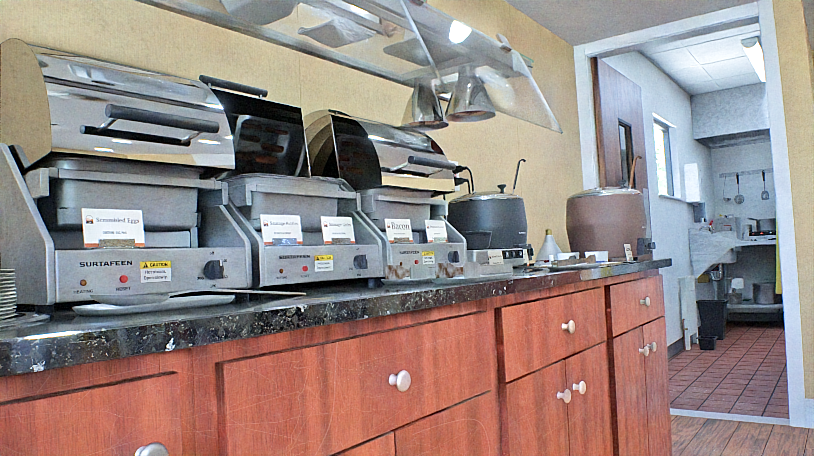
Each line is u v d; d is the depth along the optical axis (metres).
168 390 0.606
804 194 2.755
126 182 0.884
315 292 0.998
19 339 0.474
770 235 5.795
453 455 1.008
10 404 0.489
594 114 3.454
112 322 0.586
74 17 1.201
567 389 1.352
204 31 1.455
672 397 3.467
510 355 1.192
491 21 2.662
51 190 0.839
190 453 0.641
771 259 6.373
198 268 0.918
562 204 3.154
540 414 1.283
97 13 1.241
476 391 1.081
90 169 0.855
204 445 0.655
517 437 1.193
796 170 2.776
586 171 3.407
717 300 5.541
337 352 0.806
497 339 1.182
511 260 1.732
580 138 3.430
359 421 0.830
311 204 1.209
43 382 0.528
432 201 1.519
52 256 0.747
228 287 0.960
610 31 3.236
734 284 5.544
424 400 0.954
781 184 2.804
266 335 0.736
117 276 0.814
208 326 0.617
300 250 1.089
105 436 0.551
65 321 0.621
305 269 1.090
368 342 0.857
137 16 1.314
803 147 2.758
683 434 2.772
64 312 0.767
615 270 1.650
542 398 1.295
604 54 3.410
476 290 1.048
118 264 0.816
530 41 2.982
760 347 4.878
